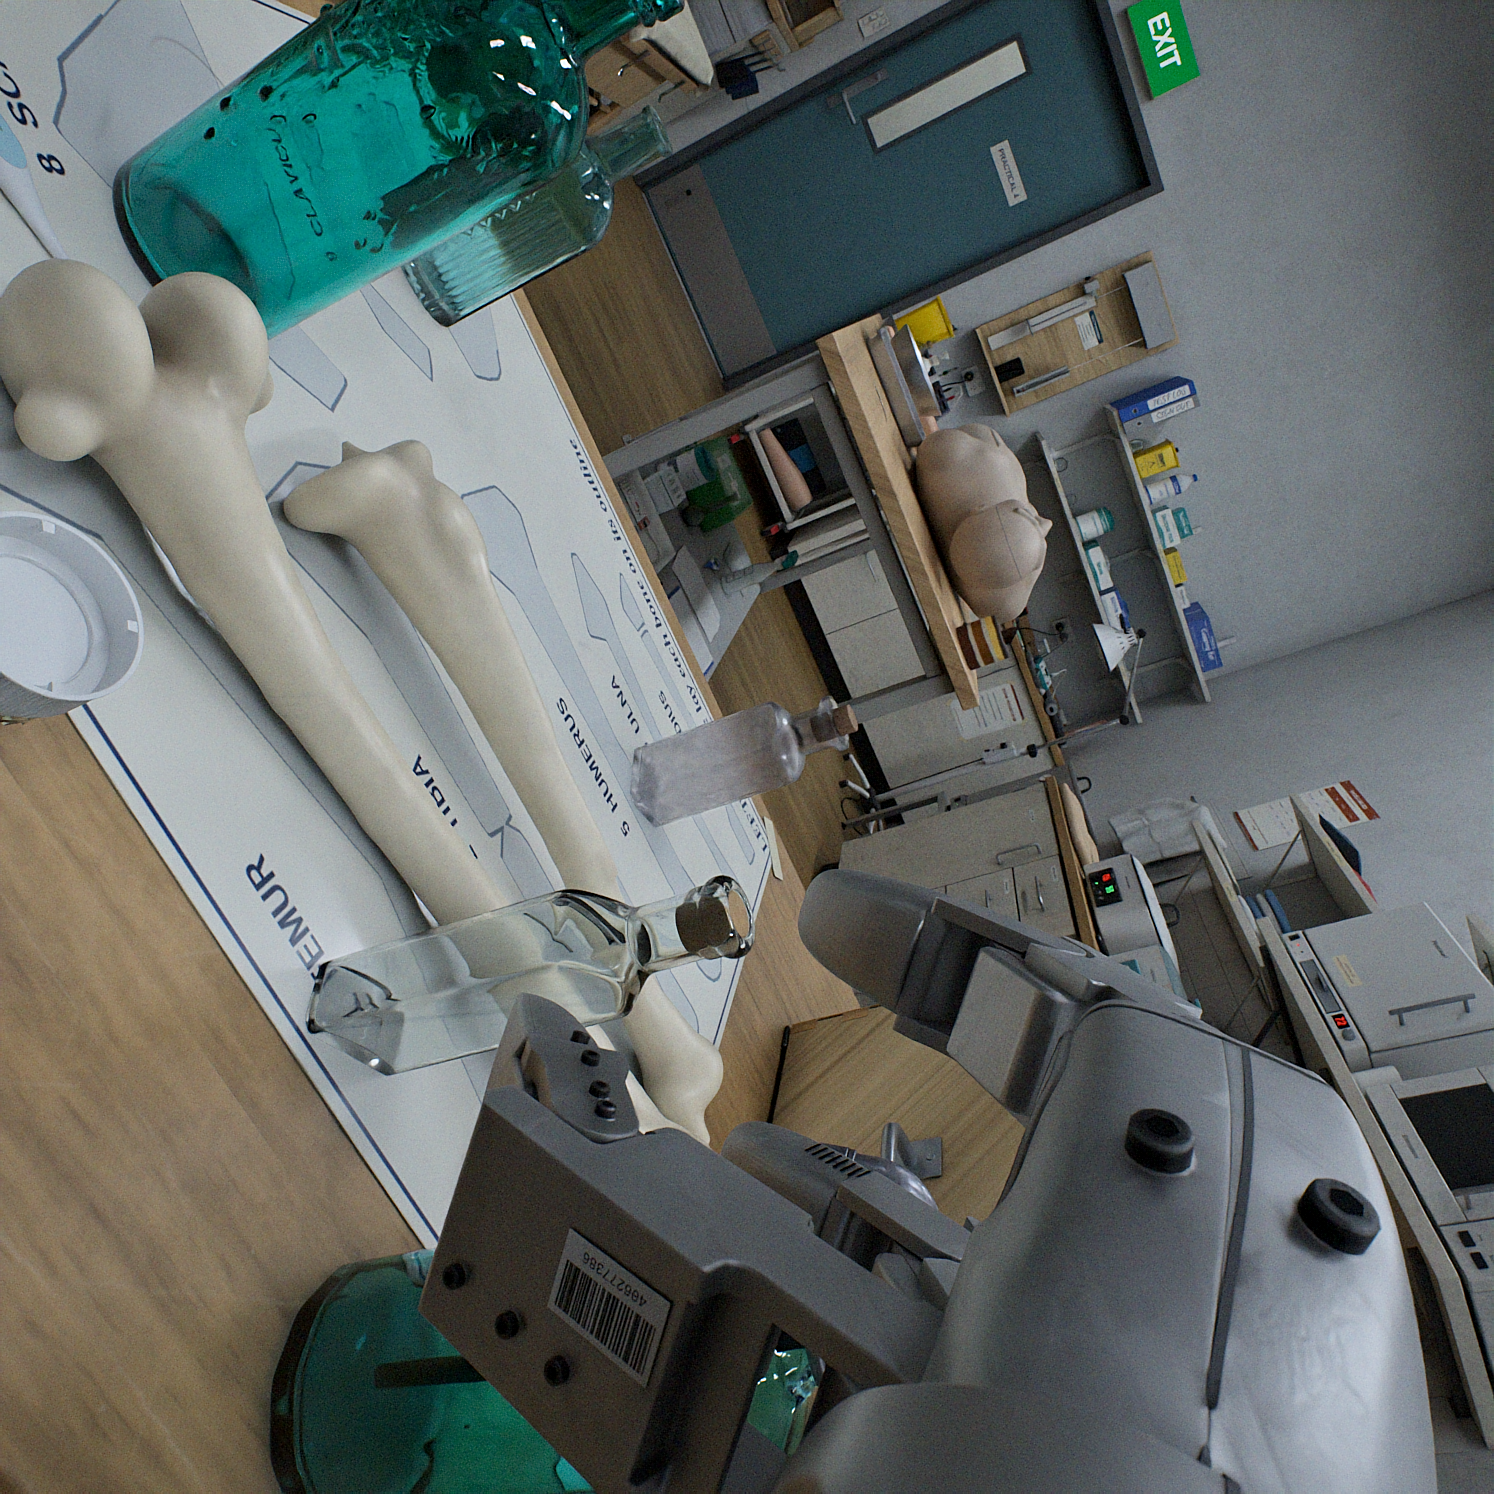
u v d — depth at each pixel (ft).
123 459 1.022
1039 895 9.359
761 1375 0.378
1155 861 12.269
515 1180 0.362
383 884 1.299
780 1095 2.186
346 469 1.292
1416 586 15.287
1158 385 14.800
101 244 1.210
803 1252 0.343
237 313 1.051
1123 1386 0.241
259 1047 1.047
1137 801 14.023
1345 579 15.449
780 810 11.670
